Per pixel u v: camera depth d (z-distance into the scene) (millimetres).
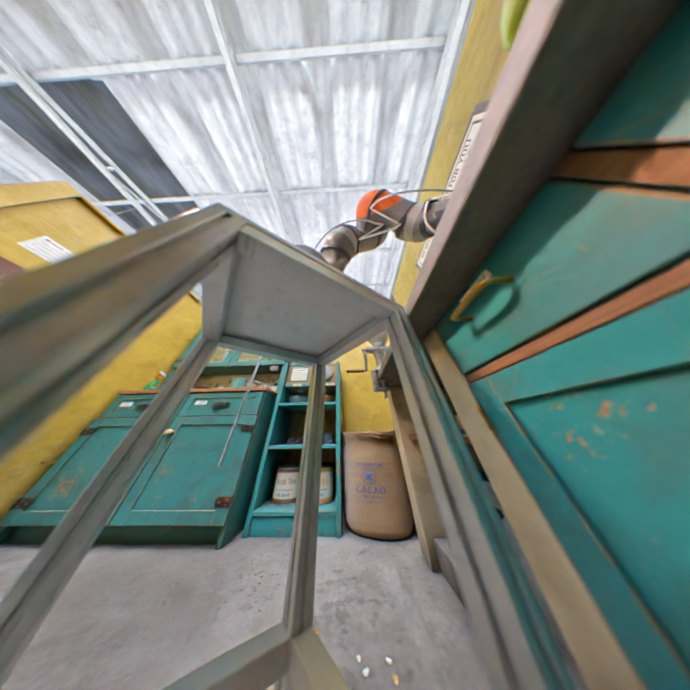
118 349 107
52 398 80
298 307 385
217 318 368
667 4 110
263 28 1552
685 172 111
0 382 62
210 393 1081
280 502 851
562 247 172
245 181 2591
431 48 1621
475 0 875
